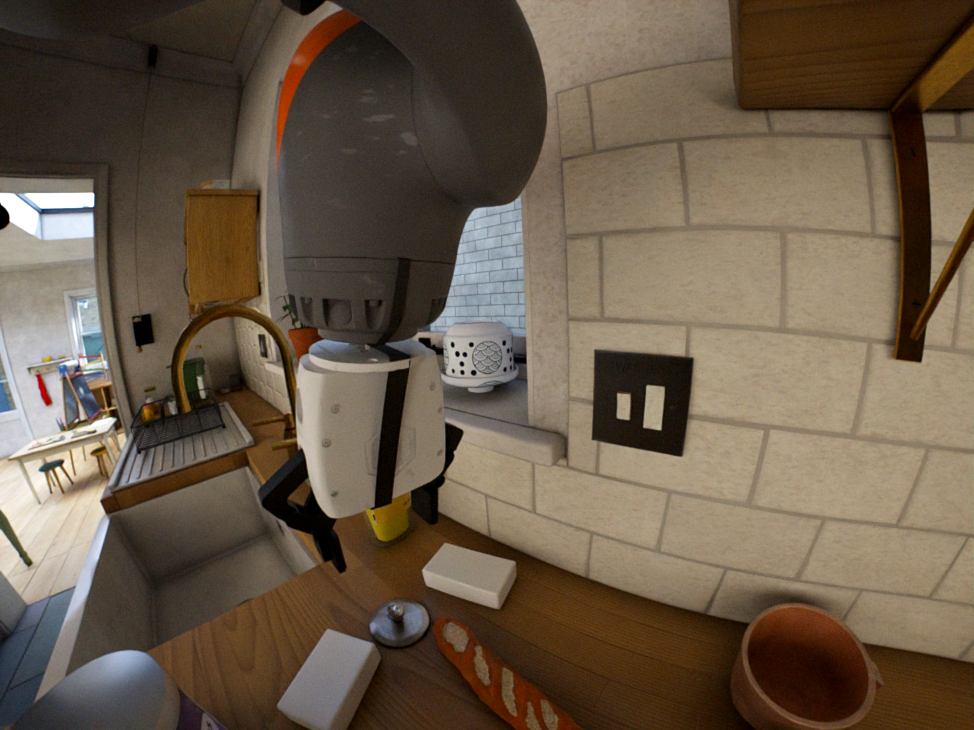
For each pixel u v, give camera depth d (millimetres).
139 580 370
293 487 167
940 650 100
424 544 421
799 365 188
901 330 126
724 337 221
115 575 289
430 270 156
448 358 461
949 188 86
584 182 258
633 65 203
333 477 167
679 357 238
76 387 1593
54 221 1342
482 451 402
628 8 182
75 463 1710
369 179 117
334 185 115
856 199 134
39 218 1201
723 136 182
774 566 214
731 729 135
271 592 294
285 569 607
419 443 213
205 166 1086
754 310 203
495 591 307
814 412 185
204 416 896
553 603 316
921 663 105
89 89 489
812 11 60
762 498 218
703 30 157
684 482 261
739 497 232
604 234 262
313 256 128
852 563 166
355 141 105
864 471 161
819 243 161
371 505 192
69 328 2074
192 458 586
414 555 398
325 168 111
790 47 86
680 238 224
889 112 93
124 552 361
